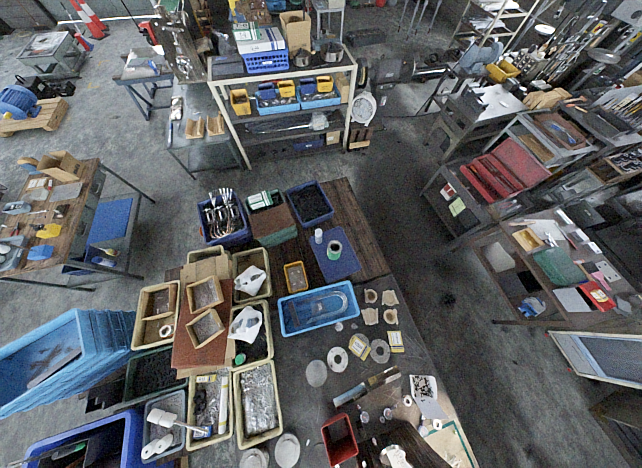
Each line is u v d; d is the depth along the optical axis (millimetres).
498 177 2254
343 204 2144
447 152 3049
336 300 1607
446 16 5887
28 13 4779
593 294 1423
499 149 2299
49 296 2238
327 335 1583
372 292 1717
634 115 2194
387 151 3381
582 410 1892
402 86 4267
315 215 1961
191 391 1343
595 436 1811
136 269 2395
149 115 3626
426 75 4271
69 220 1759
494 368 2027
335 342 1563
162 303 1467
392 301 1705
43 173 1985
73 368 1208
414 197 2963
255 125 2759
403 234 2684
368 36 4986
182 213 2754
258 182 3024
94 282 2079
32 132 3395
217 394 1373
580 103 2497
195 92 2983
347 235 1980
